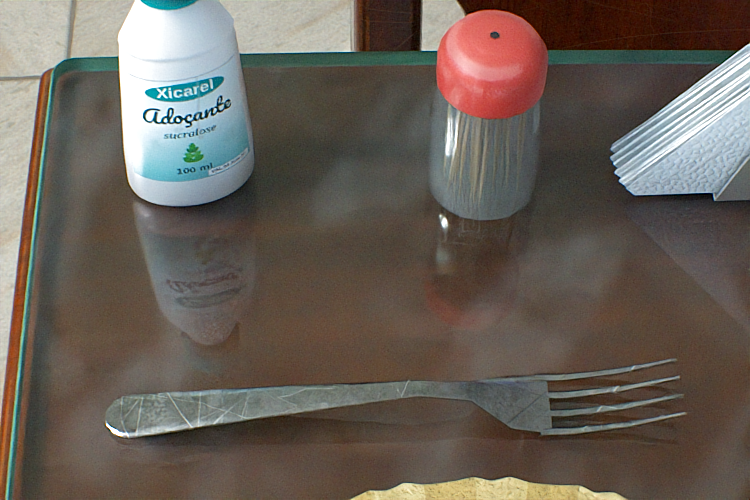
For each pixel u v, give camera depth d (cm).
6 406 58.7
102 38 175.1
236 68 58.3
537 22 86.2
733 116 59.5
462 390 56.6
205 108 58.5
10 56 173.6
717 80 60.7
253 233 63.0
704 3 87.3
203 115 58.7
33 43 174.6
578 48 88.3
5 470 57.2
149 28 55.5
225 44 57.0
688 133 60.9
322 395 56.5
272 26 176.3
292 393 56.6
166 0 54.5
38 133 65.7
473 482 55.6
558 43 87.6
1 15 176.9
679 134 61.1
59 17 176.8
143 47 56.0
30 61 173.2
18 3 178.0
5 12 177.2
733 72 59.8
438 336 60.6
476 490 55.4
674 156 61.1
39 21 176.4
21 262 62.3
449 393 56.4
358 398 56.3
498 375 59.7
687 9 87.5
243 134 60.8
